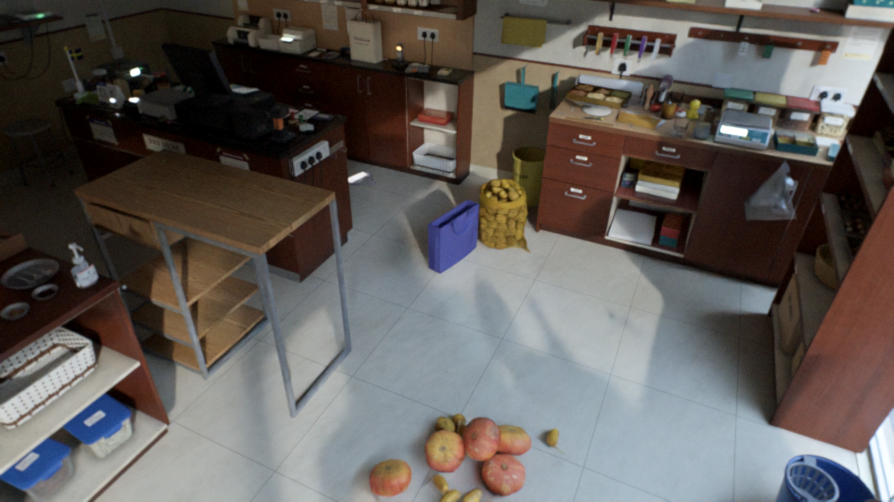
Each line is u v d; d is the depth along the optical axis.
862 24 2.993
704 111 3.484
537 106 4.281
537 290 3.507
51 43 4.602
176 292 2.541
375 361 2.977
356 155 4.908
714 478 2.433
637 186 3.607
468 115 4.470
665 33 3.645
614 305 3.397
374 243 3.920
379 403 2.743
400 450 2.522
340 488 2.363
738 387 2.868
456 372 2.921
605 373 2.932
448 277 3.605
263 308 3.159
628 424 2.663
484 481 2.366
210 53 3.022
